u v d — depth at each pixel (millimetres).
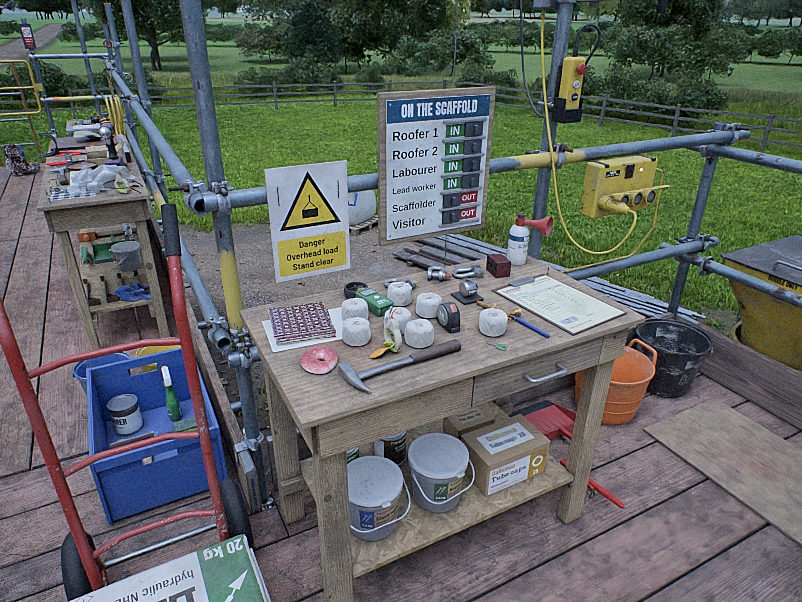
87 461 1328
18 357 1134
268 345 1398
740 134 2399
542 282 1730
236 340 1714
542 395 2541
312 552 1788
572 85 1849
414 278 1762
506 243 11055
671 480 2078
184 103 28532
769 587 1689
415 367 1314
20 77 25704
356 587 1679
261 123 23200
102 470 1769
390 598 1648
